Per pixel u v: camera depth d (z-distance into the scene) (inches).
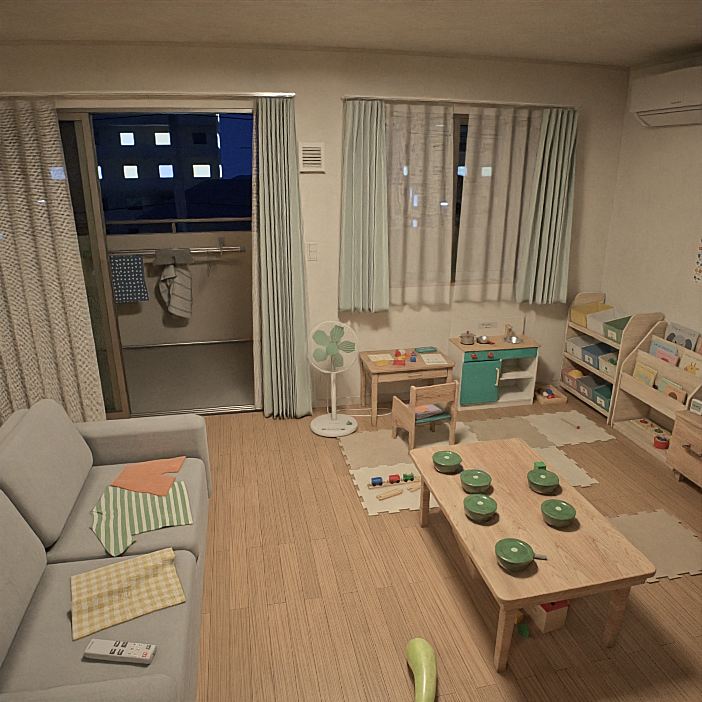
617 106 145.98
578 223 155.13
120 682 47.42
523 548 71.59
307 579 90.59
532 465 95.93
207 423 146.35
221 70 123.46
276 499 112.84
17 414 87.71
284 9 95.79
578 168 149.60
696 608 83.27
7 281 125.58
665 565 92.55
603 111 145.63
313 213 138.72
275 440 137.46
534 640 78.26
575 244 157.13
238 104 126.64
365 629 80.50
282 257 133.54
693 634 78.38
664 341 132.99
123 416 146.98
